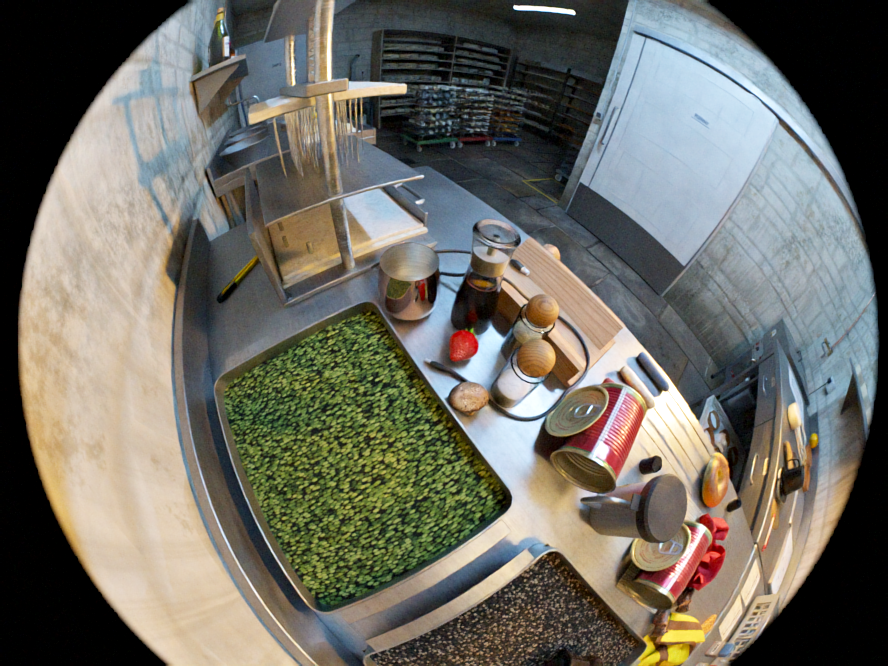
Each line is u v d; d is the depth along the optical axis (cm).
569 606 18.2
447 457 28.0
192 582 7.1
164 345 21.7
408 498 25.2
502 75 360.9
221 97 70.1
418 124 267.4
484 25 251.6
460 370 36.0
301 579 17.5
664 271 178.1
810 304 54.8
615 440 23.8
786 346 63.8
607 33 148.4
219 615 6.5
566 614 17.6
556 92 346.0
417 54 280.8
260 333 35.0
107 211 8.6
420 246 36.4
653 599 15.9
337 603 16.8
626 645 12.2
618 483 29.0
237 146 66.3
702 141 87.7
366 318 36.5
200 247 38.7
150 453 12.1
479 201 61.2
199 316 31.8
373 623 17.1
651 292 194.8
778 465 27.8
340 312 34.1
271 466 24.1
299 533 20.9
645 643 10.5
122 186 10.7
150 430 13.6
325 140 22.7
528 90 361.3
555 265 43.6
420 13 195.2
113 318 11.4
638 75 90.4
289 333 31.3
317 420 28.1
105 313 10.0
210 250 44.1
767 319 102.1
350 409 29.6
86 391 5.7
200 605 5.7
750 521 26.1
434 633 16.2
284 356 31.9
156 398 16.7
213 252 43.8
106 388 8.6
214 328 34.1
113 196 9.1
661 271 180.8
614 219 197.7
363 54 240.2
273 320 36.5
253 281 40.2
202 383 26.0
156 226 22.7
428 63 307.7
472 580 21.7
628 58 83.6
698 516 24.7
